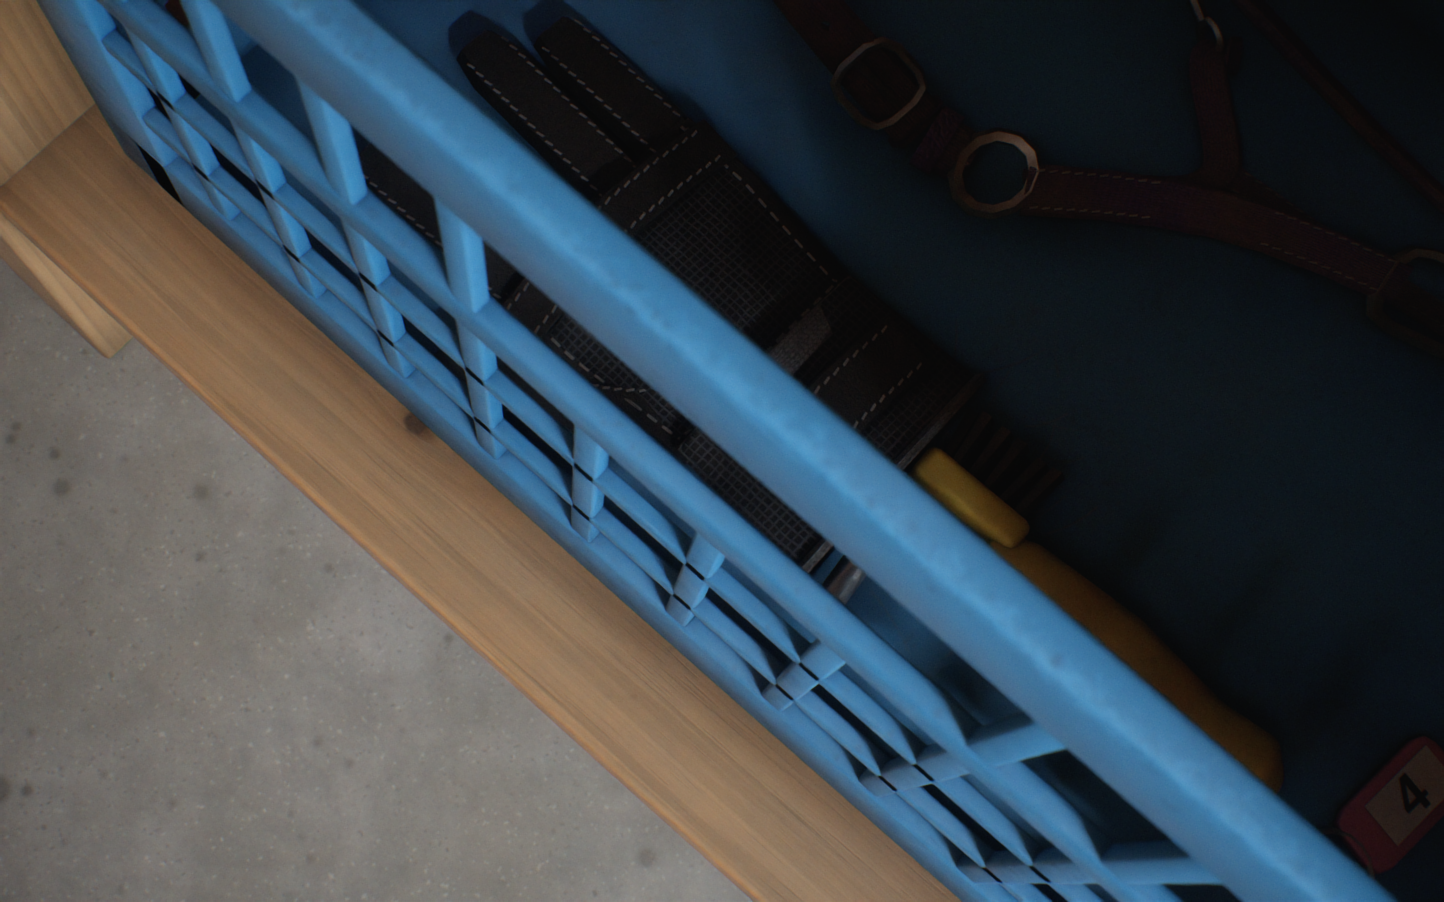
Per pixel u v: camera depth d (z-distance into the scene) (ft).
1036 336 1.691
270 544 2.082
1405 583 1.665
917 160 1.693
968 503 1.560
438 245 1.612
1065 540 1.633
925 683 1.074
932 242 1.707
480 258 1.031
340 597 2.074
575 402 1.100
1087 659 0.815
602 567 1.514
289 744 2.015
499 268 1.614
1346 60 1.836
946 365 1.618
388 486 1.592
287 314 1.628
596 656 1.570
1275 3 1.846
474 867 2.001
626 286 0.841
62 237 1.622
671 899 2.019
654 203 1.636
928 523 0.825
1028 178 1.679
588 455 1.199
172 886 1.951
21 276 2.054
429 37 1.704
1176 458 1.672
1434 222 1.790
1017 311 1.697
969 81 1.767
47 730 1.983
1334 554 1.664
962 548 0.824
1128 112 1.781
